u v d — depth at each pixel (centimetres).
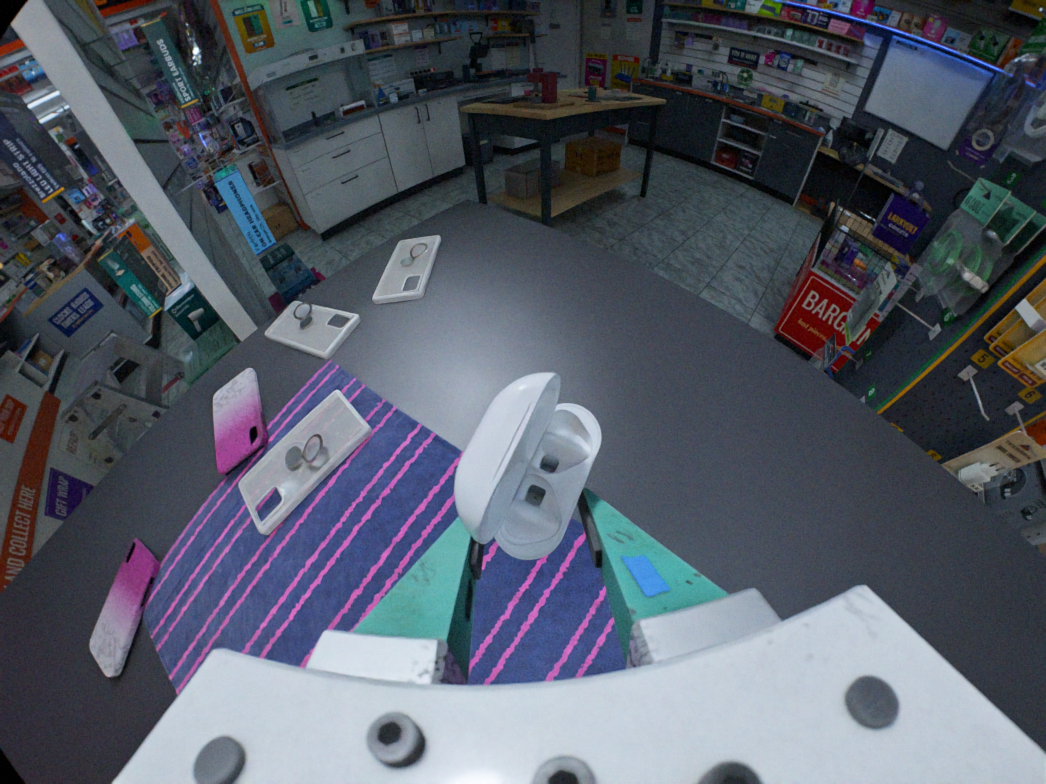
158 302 41.9
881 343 52.4
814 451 30.3
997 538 20.2
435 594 6.5
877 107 171.1
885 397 45.5
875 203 222.1
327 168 196.2
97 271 147.1
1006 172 19.8
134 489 27.0
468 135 296.4
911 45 114.4
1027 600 14.9
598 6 268.1
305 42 146.2
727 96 252.1
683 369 36.9
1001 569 18.0
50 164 16.6
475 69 259.3
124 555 21.8
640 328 40.5
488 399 35.0
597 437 10.7
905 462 28.3
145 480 27.9
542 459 11.5
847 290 114.1
